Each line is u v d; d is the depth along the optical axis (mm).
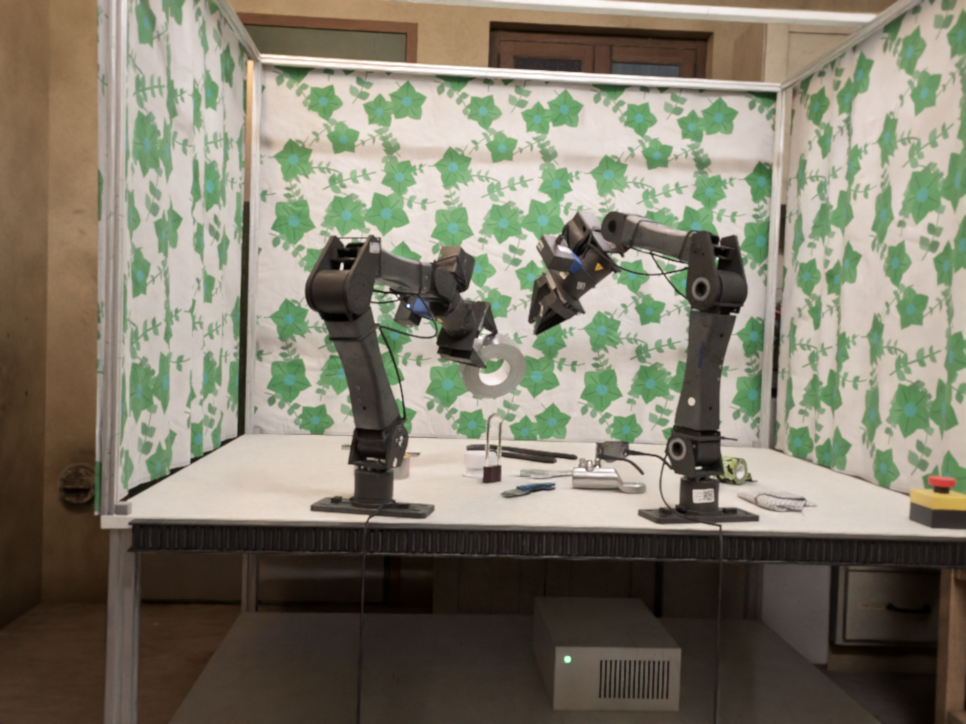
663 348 2460
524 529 1333
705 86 2403
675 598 2620
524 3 1899
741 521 1432
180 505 1409
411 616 2359
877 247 1938
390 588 3153
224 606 3113
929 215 1754
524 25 3122
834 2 3142
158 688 2406
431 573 3158
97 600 3106
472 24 3085
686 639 2260
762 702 1887
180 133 1739
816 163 2254
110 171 1300
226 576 3122
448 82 2392
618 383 2448
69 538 3092
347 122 2376
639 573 2603
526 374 2441
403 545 1322
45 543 3089
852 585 2638
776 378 2575
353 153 2385
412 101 2393
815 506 1594
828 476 1977
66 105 3032
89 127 3039
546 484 1651
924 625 2653
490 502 1521
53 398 3070
